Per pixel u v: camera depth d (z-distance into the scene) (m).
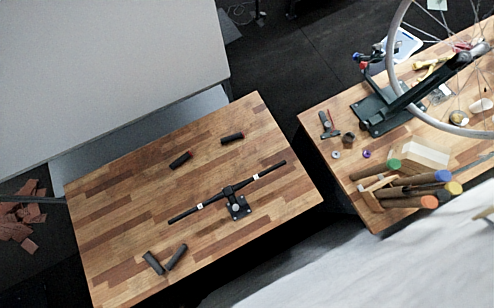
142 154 1.077
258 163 1.029
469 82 1.077
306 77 2.096
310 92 2.049
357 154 1.012
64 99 0.850
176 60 0.926
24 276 1.744
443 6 2.221
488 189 0.848
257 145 1.054
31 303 1.572
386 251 0.782
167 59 0.900
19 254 1.794
